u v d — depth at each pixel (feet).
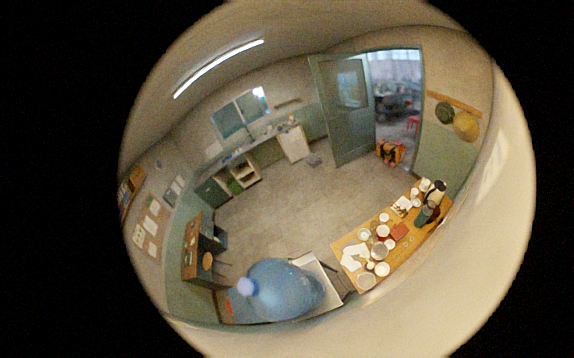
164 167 3.548
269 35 2.009
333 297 1.709
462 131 2.480
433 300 0.248
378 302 0.789
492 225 0.201
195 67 1.194
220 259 5.326
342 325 0.617
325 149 10.397
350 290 3.716
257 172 9.009
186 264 2.634
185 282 2.220
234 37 1.138
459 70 1.274
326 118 6.023
